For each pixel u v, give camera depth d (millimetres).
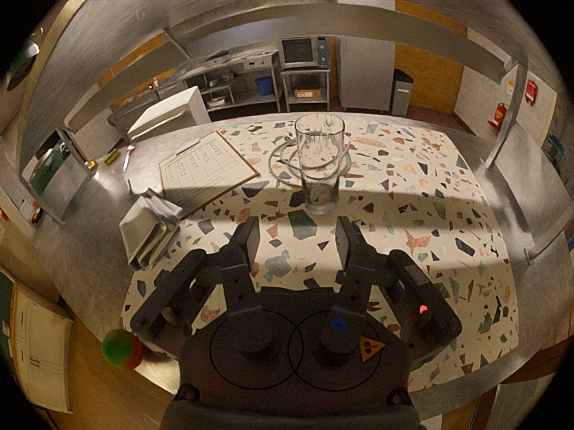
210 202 388
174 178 460
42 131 178
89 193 576
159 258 320
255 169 424
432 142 424
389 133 459
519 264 181
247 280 75
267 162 438
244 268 81
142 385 769
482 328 157
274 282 276
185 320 69
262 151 468
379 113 2292
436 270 239
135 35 149
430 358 52
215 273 100
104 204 485
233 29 263
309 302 71
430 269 243
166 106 1254
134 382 773
